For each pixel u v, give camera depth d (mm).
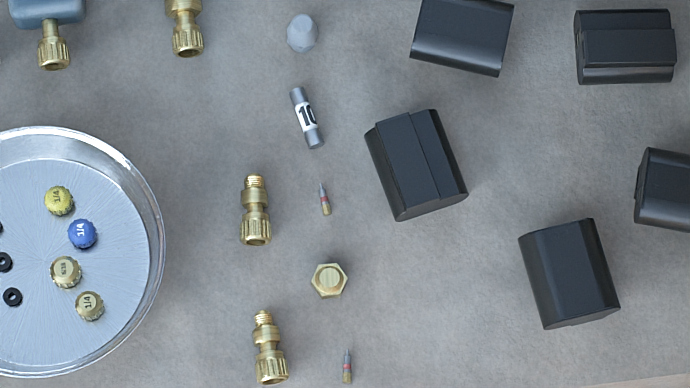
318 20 1054
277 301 1007
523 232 1022
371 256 1016
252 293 1007
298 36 1022
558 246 987
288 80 1043
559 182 1031
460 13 1023
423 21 1021
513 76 1048
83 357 982
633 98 1047
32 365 980
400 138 1001
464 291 1012
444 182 1002
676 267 1020
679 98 1048
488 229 1022
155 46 1046
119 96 1037
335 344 1001
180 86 1040
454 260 1017
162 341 998
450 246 1019
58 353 983
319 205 1023
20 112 1033
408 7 1058
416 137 1002
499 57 1017
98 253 999
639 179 1021
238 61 1045
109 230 1003
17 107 1033
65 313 989
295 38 1026
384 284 1011
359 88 1043
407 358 1000
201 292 1007
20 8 1019
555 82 1048
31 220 1003
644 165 1013
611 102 1046
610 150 1038
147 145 1030
